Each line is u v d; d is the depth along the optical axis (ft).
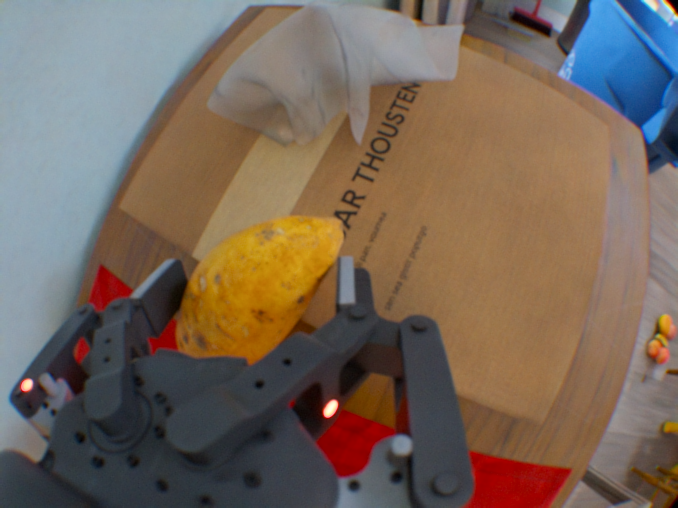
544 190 0.487
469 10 3.532
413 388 0.205
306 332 0.511
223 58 0.671
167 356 0.246
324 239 0.381
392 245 0.509
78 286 0.673
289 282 0.365
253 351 0.401
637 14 1.042
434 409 0.185
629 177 0.464
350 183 0.542
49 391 0.183
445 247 0.496
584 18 2.460
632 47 0.952
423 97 0.560
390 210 0.522
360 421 0.465
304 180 0.555
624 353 0.399
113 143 0.642
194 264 0.566
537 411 0.410
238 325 0.369
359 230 0.522
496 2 3.517
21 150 0.364
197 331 0.383
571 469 0.365
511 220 0.487
